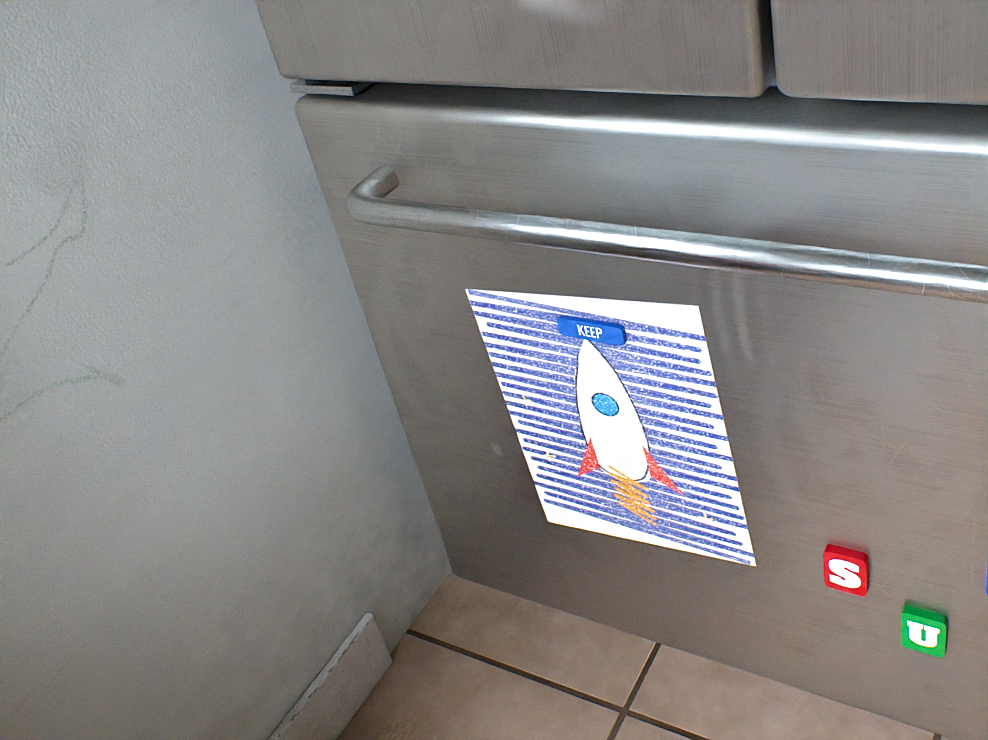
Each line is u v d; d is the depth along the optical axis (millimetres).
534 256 797
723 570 902
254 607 984
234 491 942
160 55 814
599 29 654
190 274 867
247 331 932
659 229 660
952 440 702
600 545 970
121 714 859
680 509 882
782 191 656
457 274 852
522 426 924
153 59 808
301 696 1058
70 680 811
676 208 704
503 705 1107
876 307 671
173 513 882
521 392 897
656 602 979
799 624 894
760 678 1083
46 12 725
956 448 704
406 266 878
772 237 680
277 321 964
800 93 614
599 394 849
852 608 848
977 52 549
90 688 828
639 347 796
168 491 874
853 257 593
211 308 892
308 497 1033
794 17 587
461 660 1167
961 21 544
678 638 995
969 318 643
